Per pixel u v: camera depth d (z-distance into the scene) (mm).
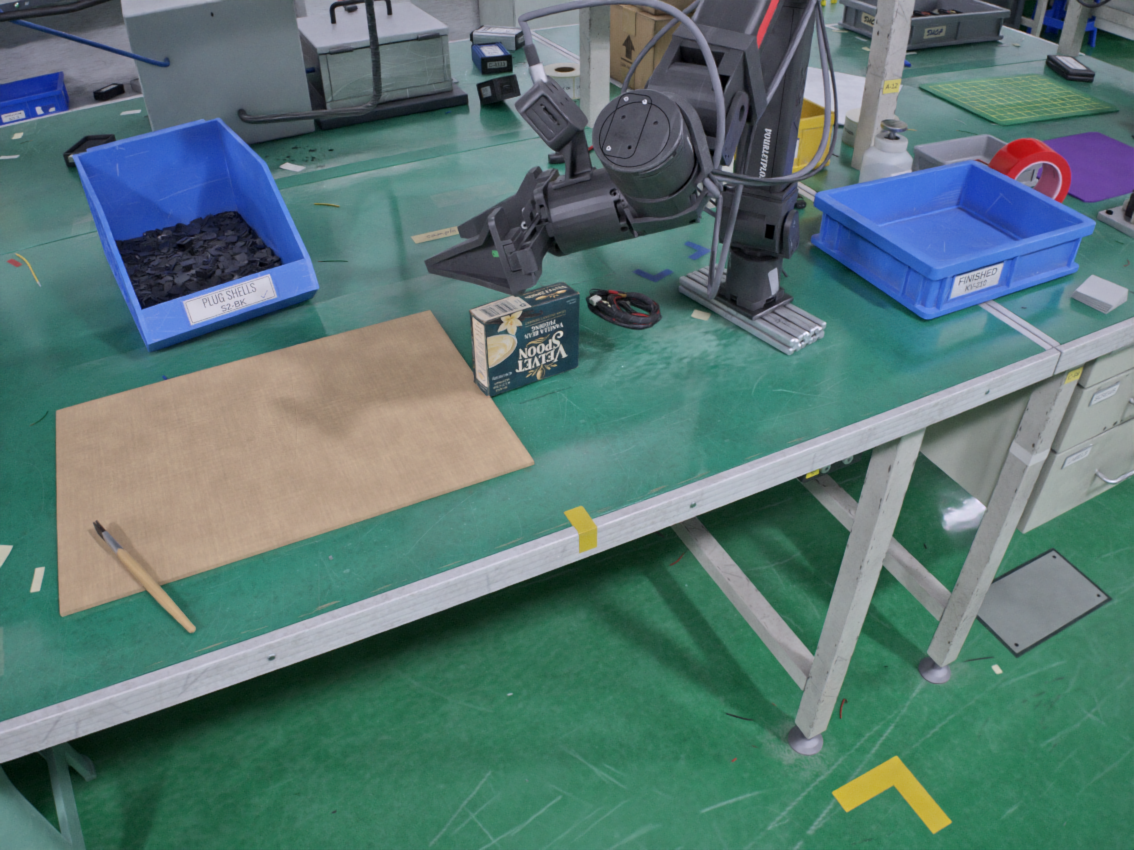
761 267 934
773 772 1398
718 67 620
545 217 653
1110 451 1315
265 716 1490
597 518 750
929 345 953
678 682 1542
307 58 1560
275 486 779
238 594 686
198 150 1149
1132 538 1783
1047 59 1853
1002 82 1724
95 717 612
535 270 602
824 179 1313
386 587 692
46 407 885
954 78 1747
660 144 556
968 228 1166
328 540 733
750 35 628
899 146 1189
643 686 1537
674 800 1364
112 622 662
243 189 1142
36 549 724
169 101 1362
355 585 694
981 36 1979
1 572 702
